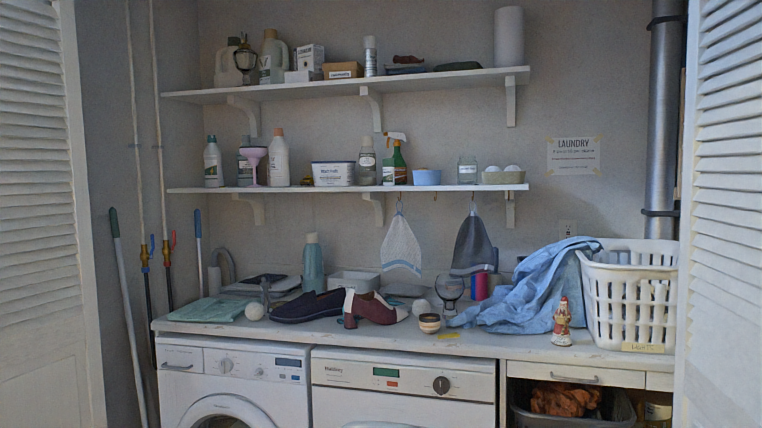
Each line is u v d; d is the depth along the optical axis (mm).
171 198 2234
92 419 1587
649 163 1856
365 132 2234
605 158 1975
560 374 1437
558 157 2021
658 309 1365
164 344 1792
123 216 1966
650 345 1390
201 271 2184
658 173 1829
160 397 1822
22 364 1388
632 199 1963
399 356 1565
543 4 1980
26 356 1390
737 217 896
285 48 2113
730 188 909
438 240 2192
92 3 1818
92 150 1823
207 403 1718
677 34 1770
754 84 850
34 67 1400
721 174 967
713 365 974
